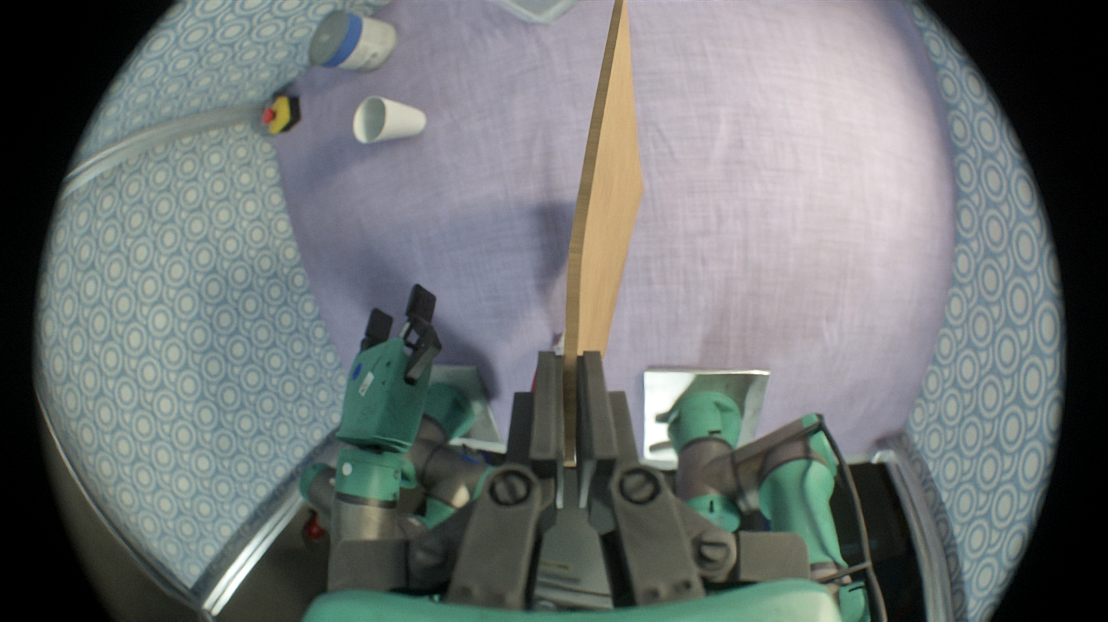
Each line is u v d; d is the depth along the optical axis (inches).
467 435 27.83
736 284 14.88
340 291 24.63
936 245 7.95
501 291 19.66
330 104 15.37
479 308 20.84
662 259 15.63
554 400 3.04
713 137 11.54
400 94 14.25
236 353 18.56
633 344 18.70
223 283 16.86
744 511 12.01
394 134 13.44
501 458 81.40
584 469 2.70
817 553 5.80
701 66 9.66
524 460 2.85
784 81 8.39
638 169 10.96
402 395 10.28
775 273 13.77
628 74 5.17
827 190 10.45
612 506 2.30
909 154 6.56
